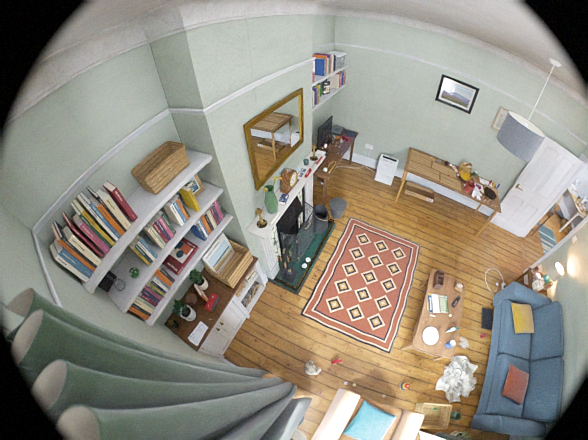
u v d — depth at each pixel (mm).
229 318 2149
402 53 2420
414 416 1395
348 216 3557
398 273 2941
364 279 2911
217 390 453
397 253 3131
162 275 1329
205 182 1624
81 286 749
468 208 3675
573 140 1646
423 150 3468
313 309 2689
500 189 3065
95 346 209
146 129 1078
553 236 3205
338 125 3944
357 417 1512
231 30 904
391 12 1920
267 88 1459
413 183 3928
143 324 1184
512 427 1066
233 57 1035
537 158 2152
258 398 617
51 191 647
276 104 1600
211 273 2043
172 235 1311
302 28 1423
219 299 1976
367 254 3136
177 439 181
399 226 3431
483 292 2666
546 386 1170
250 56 1145
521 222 3033
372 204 3708
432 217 3539
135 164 1108
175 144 1215
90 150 792
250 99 1359
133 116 954
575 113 1403
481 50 1774
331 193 3861
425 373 2115
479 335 2295
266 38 1167
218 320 1928
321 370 2245
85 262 772
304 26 1429
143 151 1126
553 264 2051
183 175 1224
